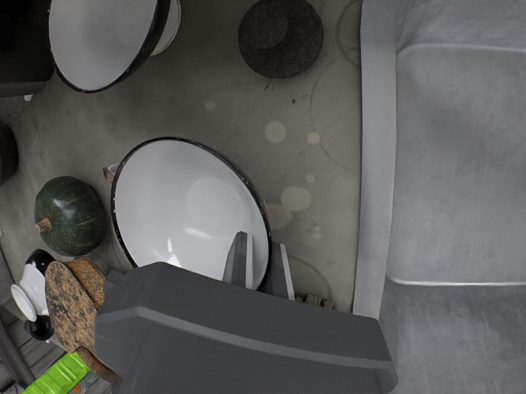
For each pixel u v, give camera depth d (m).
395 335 0.296
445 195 0.343
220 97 0.180
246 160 0.186
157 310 0.078
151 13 0.164
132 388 0.057
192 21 0.173
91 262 0.207
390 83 0.148
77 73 0.158
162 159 0.162
